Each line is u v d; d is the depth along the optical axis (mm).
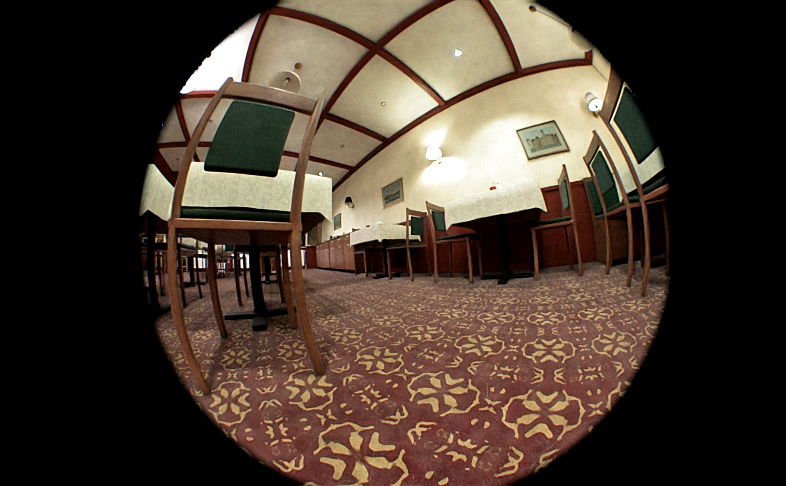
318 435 107
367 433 139
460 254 2131
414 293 1286
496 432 104
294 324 573
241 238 342
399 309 915
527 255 1516
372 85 1724
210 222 185
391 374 338
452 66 1390
